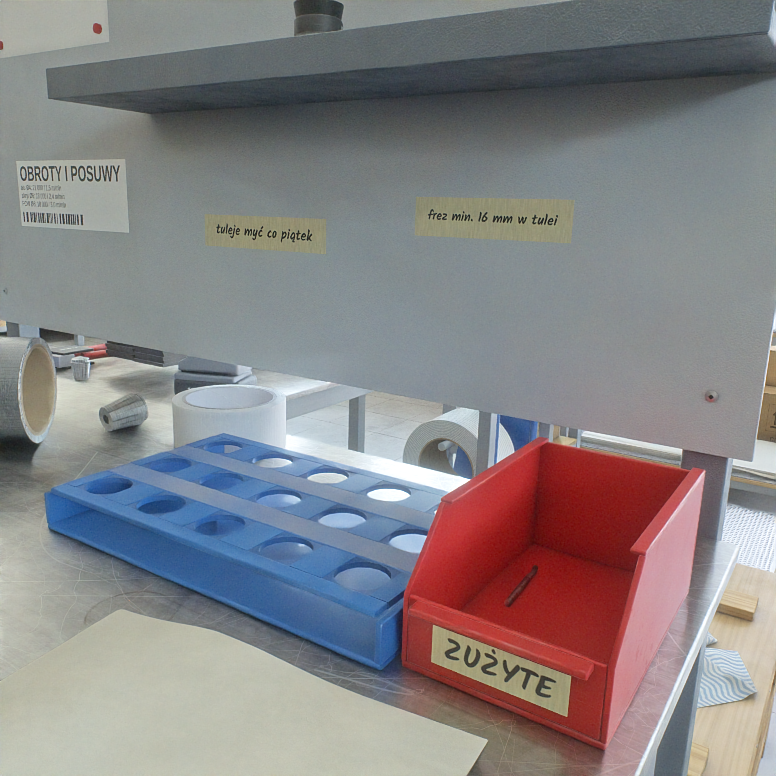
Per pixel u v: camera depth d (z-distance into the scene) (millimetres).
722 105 452
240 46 513
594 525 453
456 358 588
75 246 834
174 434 644
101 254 811
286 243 662
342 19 589
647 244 491
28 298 905
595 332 522
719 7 349
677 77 457
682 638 385
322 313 655
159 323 778
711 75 448
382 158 592
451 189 563
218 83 531
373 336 629
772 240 451
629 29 373
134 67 574
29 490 554
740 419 479
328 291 647
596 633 380
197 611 397
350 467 536
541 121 516
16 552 457
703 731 1068
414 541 479
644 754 301
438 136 561
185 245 735
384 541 420
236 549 404
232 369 1183
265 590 413
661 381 503
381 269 612
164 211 743
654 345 501
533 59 416
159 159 733
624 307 507
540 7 395
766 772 1520
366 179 604
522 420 2538
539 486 469
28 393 692
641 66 427
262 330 698
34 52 810
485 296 564
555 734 311
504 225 544
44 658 350
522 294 547
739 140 451
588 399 533
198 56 536
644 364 507
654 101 473
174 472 517
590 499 452
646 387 509
